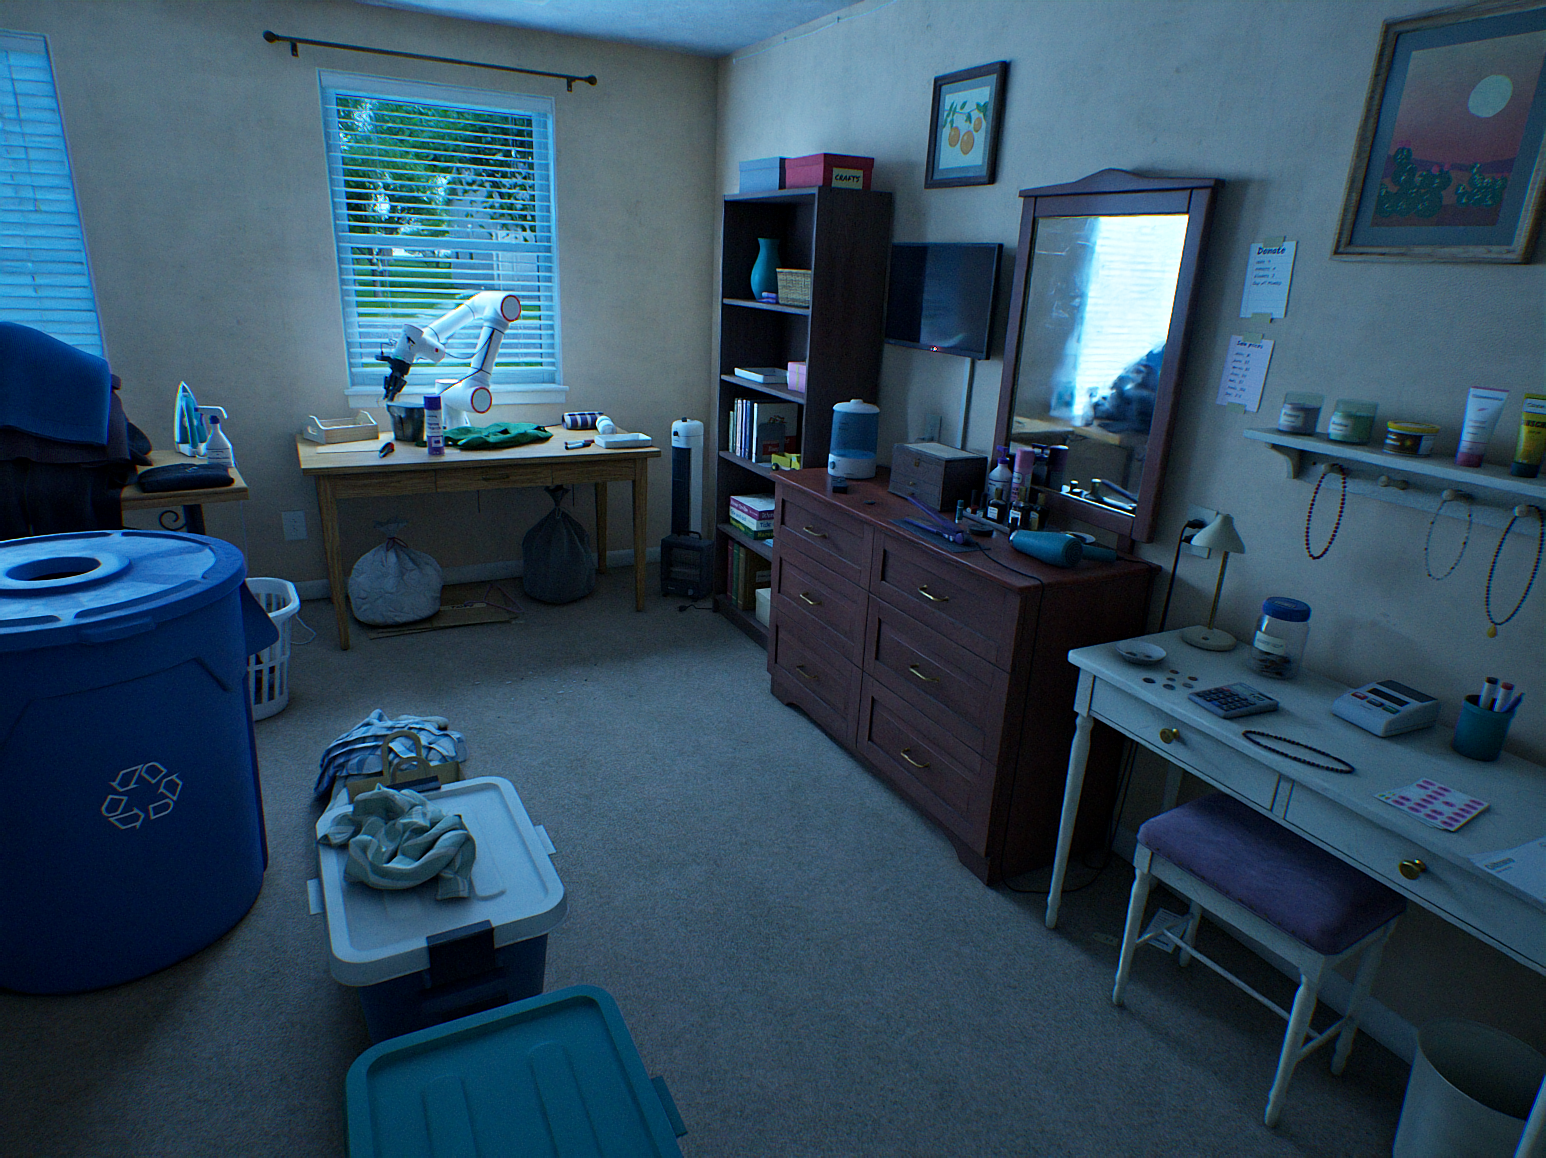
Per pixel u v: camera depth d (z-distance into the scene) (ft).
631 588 15.061
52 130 11.121
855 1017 6.681
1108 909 7.957
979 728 7.950
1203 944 7.593
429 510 14.381
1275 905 5.673
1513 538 5.631
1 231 11.197
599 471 13.081
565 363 14.643
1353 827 5.256
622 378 15.141
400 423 12.872
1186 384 7.543
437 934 5.382
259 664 10.751
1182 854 6.171
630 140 14.056
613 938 7.335
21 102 10.921
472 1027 4.777
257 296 12.480
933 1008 6.797
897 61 10.389
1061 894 8.121
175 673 6.318
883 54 10.600
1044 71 8.504
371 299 13.182
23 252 11.334
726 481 13.591
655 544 16.341
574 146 13.720
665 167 14.417
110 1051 6.105
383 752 7.569
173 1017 6.394
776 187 11.368
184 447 11.793
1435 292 5.857
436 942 5.313
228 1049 6.164
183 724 6.450
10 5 10.529
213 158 11.804
